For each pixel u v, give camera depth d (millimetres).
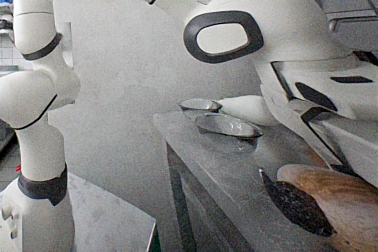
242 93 744
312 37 234
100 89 819
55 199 386
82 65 849
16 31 488
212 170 341
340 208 224
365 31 570
